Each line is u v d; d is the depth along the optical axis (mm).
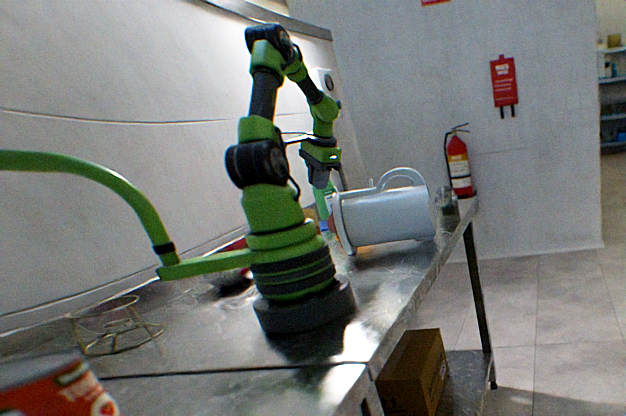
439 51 3114
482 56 3098
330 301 791
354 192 1128
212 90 1327
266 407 578
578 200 3469
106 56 1062
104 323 909
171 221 1149
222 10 1412
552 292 2932
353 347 697
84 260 948
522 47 3047
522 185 3466
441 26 3043
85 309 881
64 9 1024
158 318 953
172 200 1157
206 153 1283
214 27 1369
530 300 2865
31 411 485
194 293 1081
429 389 1563
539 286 3055
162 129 1150
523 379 2071
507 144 3343
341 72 3245
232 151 707
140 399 644
